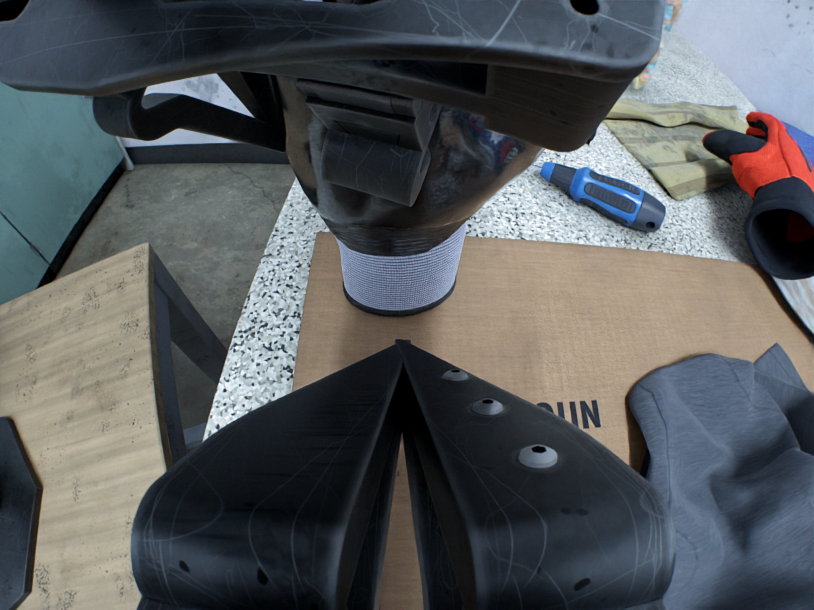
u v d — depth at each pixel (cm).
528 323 23.4
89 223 121.9
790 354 23.3
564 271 25.6
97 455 24.0
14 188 81.0
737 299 25.7
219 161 139.0
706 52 79.9
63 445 23.9
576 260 26.2
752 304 25.6
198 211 125.8
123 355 28.6
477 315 23.5
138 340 29.5
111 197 129.4
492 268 25.3
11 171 78.5
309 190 15.8
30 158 84.5
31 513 19.8
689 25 75.1
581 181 27.9
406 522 17.3
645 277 26.0
